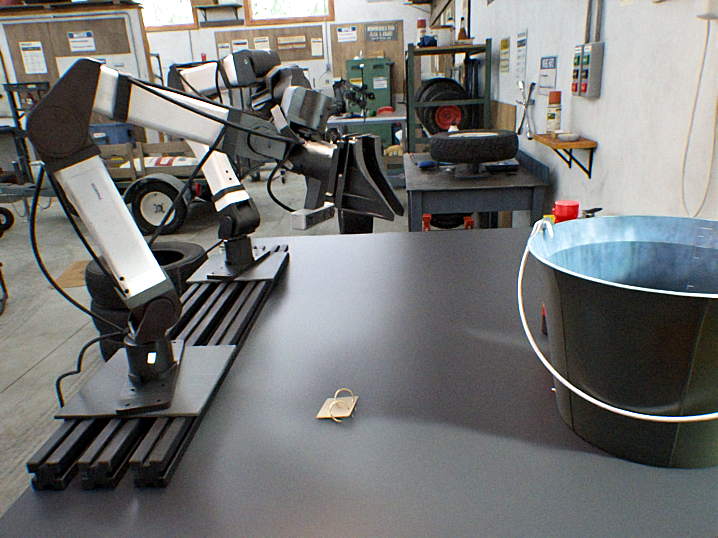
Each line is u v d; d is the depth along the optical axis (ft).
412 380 2.876
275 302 3.996
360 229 14.122
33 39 26.467
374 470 2.238
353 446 2.390
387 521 1.980
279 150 2.622
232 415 2.664
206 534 1.971
